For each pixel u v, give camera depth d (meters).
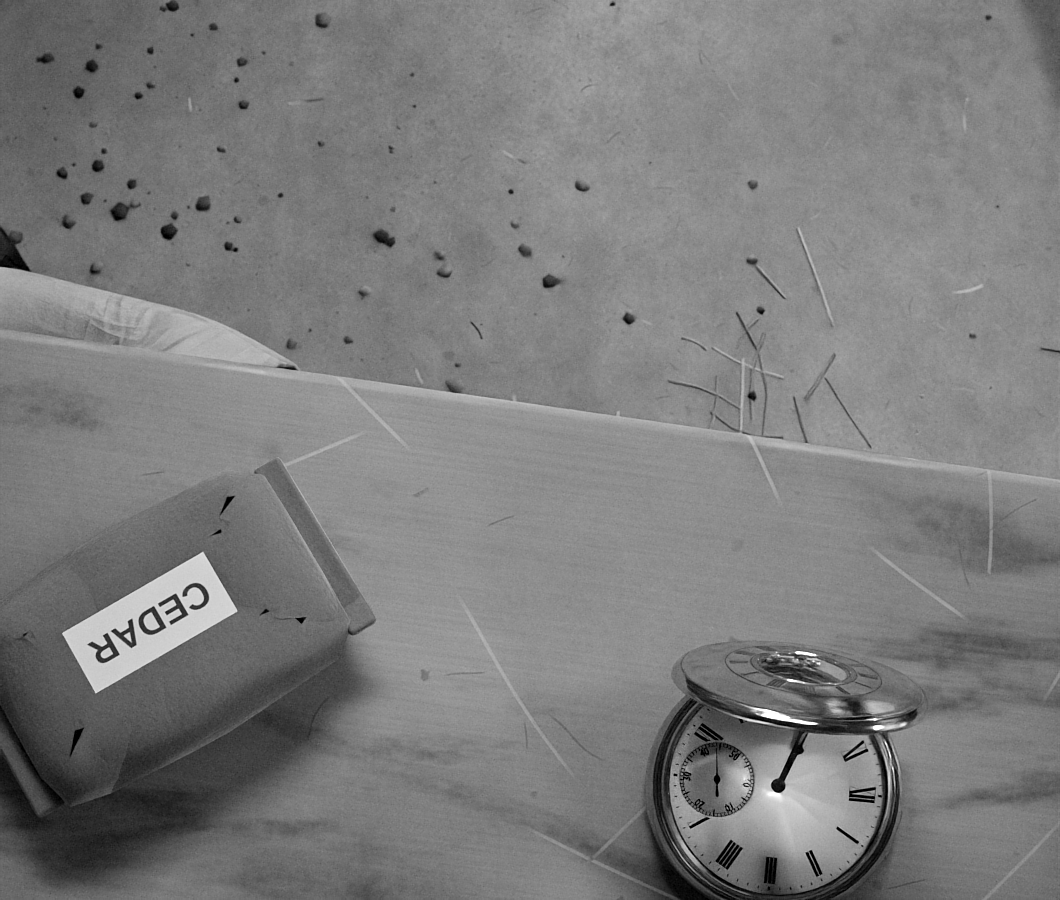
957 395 1.333
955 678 0.413
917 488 0.423
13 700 0.388
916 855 0.404
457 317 1.337
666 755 0.399
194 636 0.389
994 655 0.415
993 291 1.353
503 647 0.412
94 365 0.425
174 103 1.371
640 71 1.386
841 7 1.404
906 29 1.401
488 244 1.351
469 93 1.379
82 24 1.385
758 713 0.362
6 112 1.366
